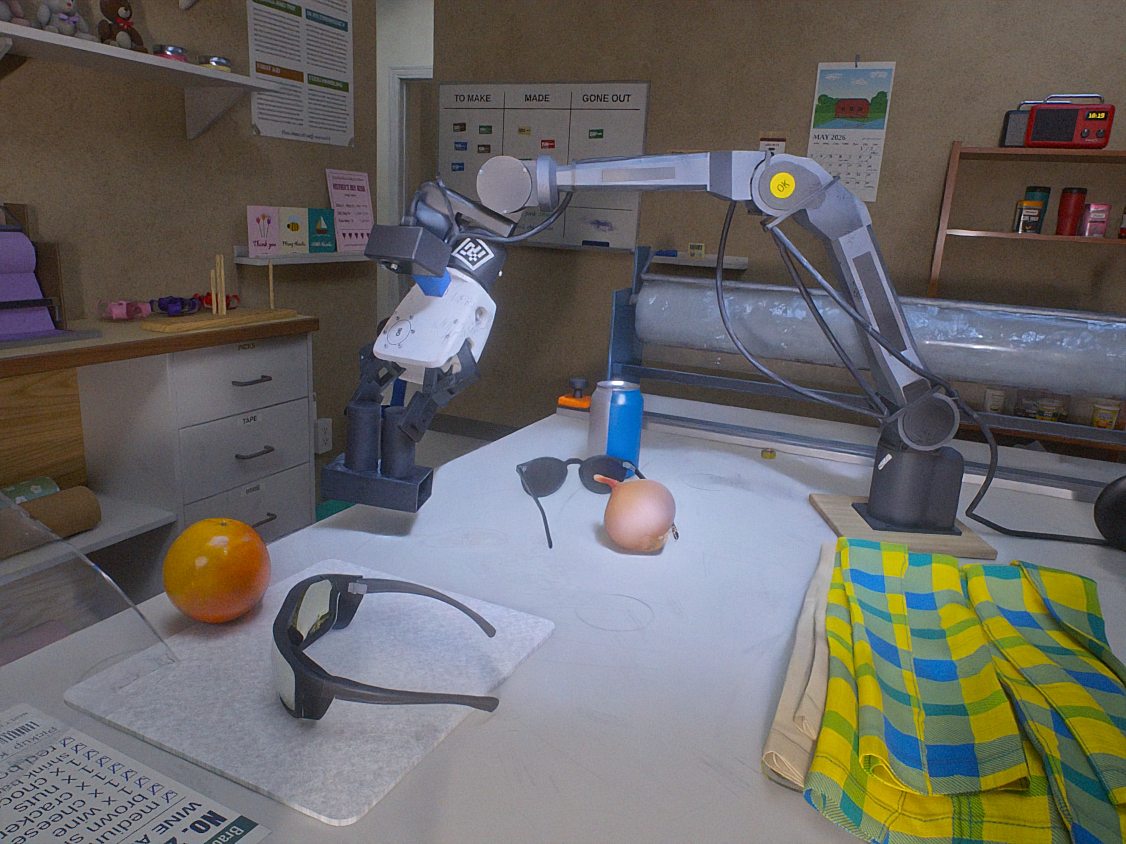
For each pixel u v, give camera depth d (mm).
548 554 790
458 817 443
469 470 1027
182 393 1916
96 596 2149
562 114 3872
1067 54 3036
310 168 2625
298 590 571
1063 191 3063
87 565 2111
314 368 2789
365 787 455
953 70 3195
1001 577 672
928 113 3261
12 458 1891
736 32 3491
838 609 629
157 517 1927
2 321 1669
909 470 864
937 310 1210
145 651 576
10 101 1773
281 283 2587
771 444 1196
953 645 594
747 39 3479
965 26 3149
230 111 2305
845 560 705
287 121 2503
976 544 851
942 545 843
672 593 723
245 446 2123
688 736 524
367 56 2788
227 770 462
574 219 3957
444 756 492
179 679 546
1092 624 633
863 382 822
